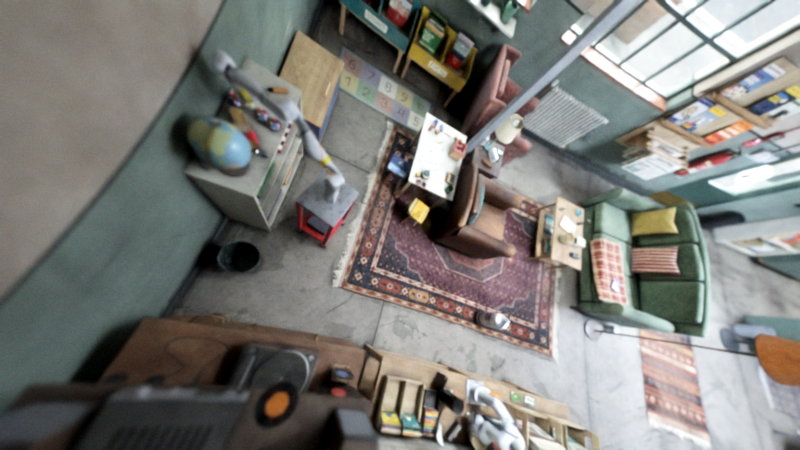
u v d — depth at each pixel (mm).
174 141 1425
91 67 988
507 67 3003
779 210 5033
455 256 3314
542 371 3484
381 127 3243
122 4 1030
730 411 4654
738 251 5863
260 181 1699
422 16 3174
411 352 2822
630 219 4168
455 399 1944
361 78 3251
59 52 905
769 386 5147
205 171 1601
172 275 1915
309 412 1306
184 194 1657
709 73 3419
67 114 967
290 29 2466
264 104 1367
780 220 5190
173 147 1432
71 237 1134
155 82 1221
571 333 3828
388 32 3056
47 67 890
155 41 1174
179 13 1252
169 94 1306
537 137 4325
